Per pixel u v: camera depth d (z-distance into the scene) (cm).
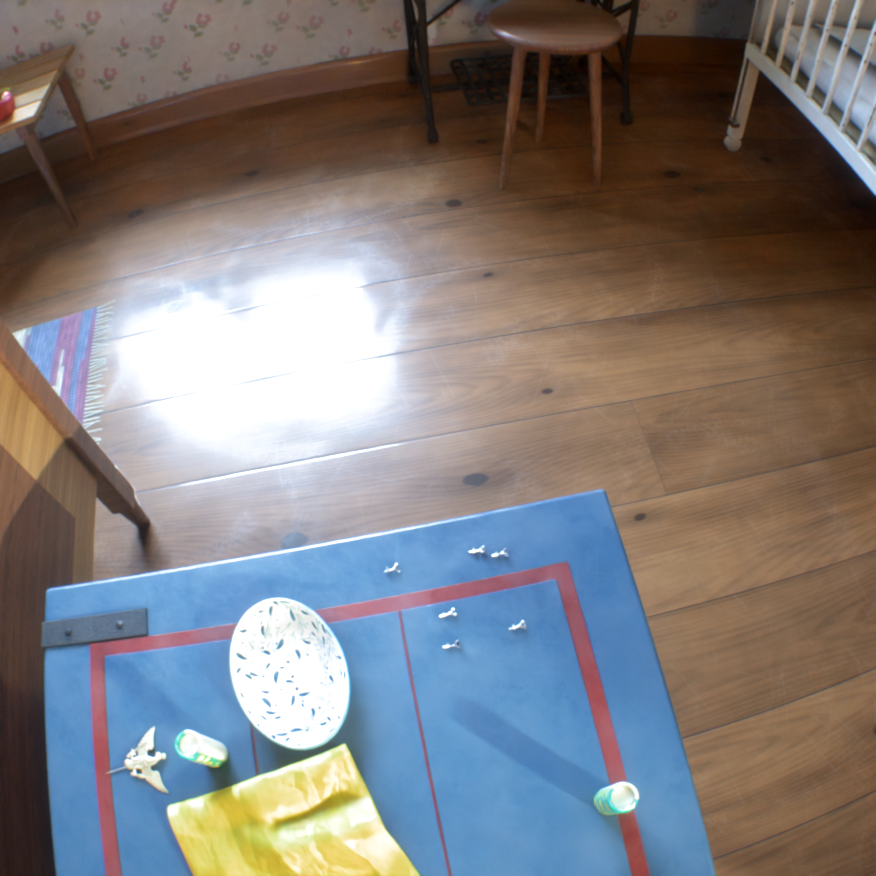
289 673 58.0
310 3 177.5
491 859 50.0
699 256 159.7
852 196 174.5
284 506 129.1
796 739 102.3
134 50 175.0
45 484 88.9
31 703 71.6
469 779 53.5
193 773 53.9
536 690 57.2
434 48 199.8
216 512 128.9
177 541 126.0
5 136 184.5
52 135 190.8
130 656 59.5
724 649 111.6
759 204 170.7
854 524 122.0
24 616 75.5
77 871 48.8
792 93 138.0
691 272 156.9
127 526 127.9
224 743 55.4
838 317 149.3
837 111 131.4
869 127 116.0
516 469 131.4
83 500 100.8
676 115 193.7
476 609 61.2
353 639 60.1
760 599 115.8
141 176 188.0
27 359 86.1
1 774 60.5
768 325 148.0
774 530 122.5
